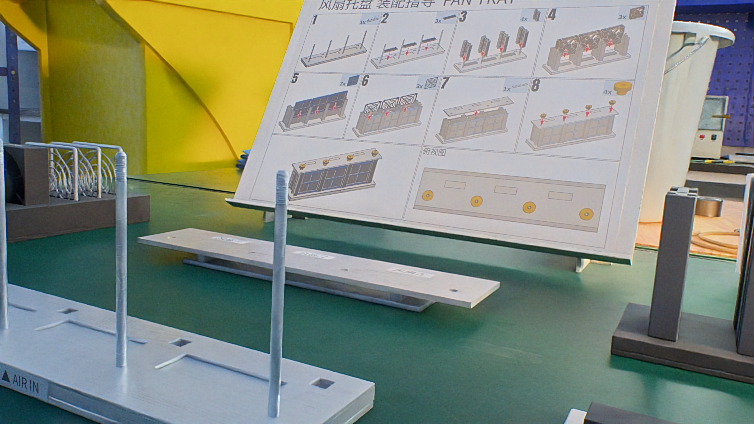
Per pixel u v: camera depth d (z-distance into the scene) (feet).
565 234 1.938
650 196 2.911
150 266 1.715
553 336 1.335
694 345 1.213
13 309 1.216
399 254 2.038
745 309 1.165
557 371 1.148
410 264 1.909
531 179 2.048
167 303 1.408
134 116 5.796
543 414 0.975
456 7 2.427
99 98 6.260
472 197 2.106
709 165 7.879
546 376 1.122
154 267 1.707
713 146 8.628
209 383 0.940
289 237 2.209
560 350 1.255
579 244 1.911
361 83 2.472
